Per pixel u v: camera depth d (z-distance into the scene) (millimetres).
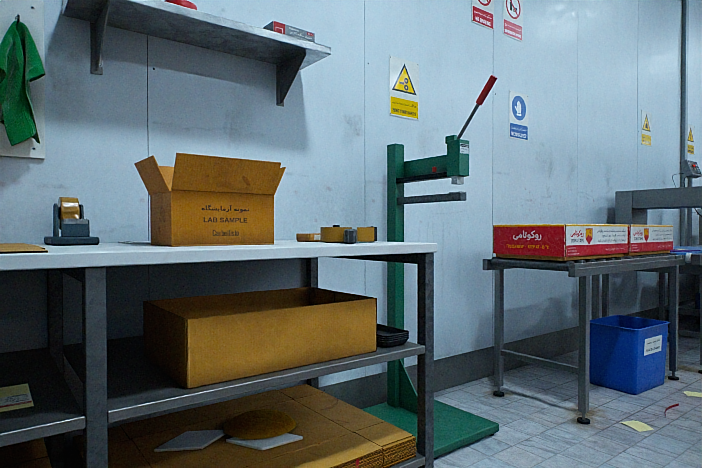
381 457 1472
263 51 1890
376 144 2387
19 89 1440
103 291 988
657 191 3528
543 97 3274
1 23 1467
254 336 1232
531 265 2348
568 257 2228
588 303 2227
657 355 2722
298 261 2123
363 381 2350
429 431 1573
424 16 2579
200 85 1852
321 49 1897
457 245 2759
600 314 3790
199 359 1147
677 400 2528
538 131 3242
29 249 991
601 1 3747
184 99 1815
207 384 1160
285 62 2014
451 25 2709
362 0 2324
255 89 1990
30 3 1511
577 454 1922
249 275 1983
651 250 2763
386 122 2425
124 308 1697
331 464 1375
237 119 1944
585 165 3625
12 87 1441
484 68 2890
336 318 1387
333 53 2224
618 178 3950
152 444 1503
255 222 1405
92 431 979
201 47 1852
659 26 4405
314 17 2160
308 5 2140
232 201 1361
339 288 2259
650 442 2030
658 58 4399
